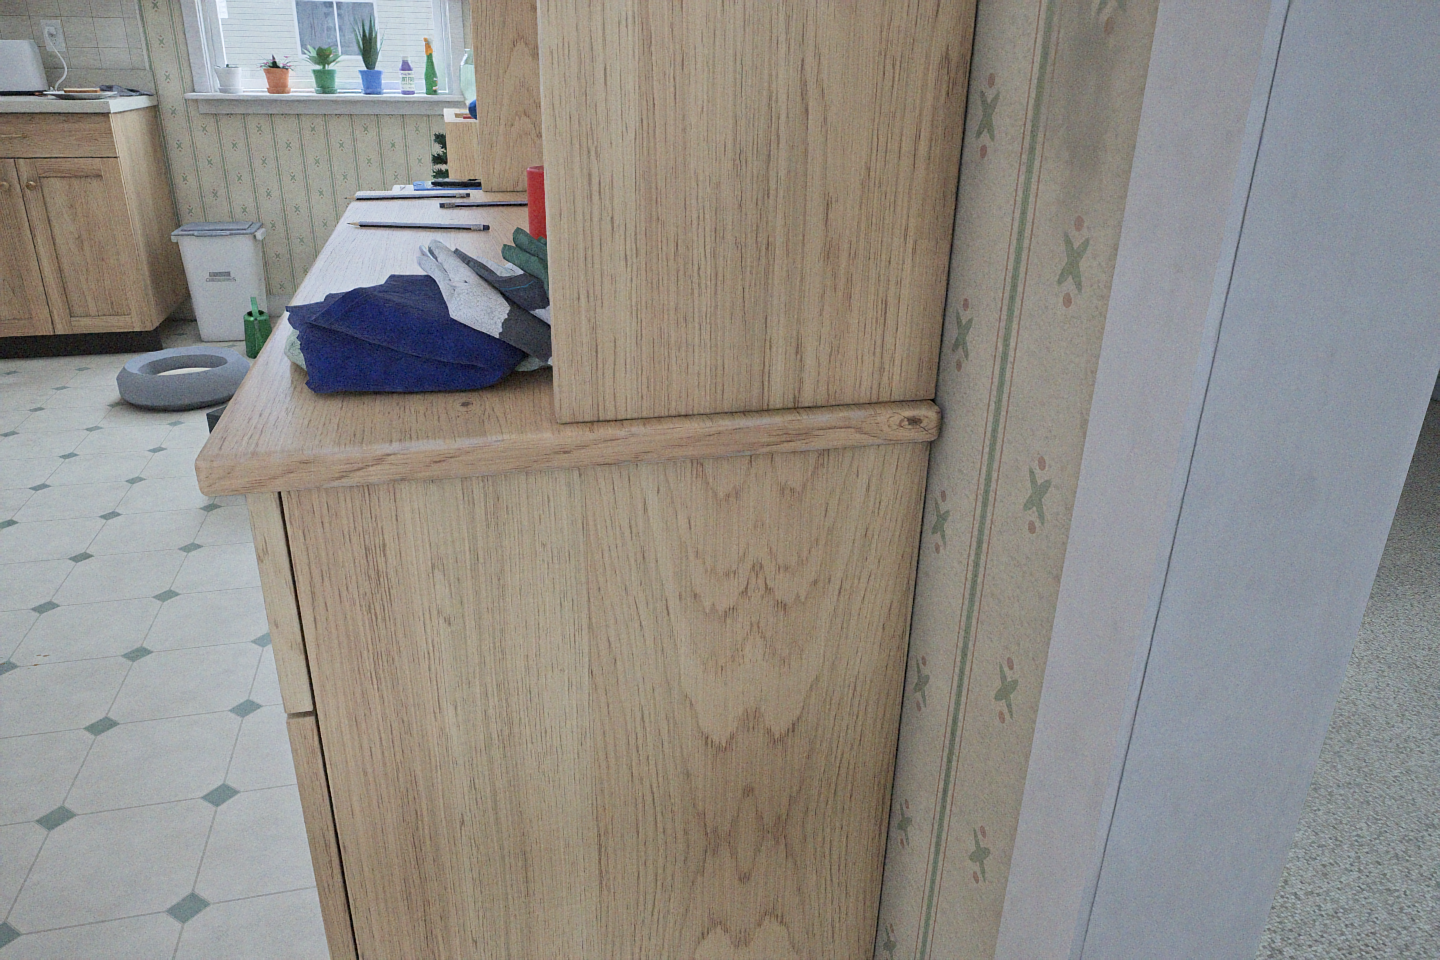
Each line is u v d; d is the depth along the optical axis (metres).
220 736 1.651
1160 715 0.486
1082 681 0.506
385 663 0.625
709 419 0.611
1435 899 1.378
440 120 4.193
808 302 0.608
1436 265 0.425
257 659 1.865
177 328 4.079
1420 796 1.579
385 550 0.596
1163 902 0.545
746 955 0.810
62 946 1.252
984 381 0.596
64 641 1.903
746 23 0.537
